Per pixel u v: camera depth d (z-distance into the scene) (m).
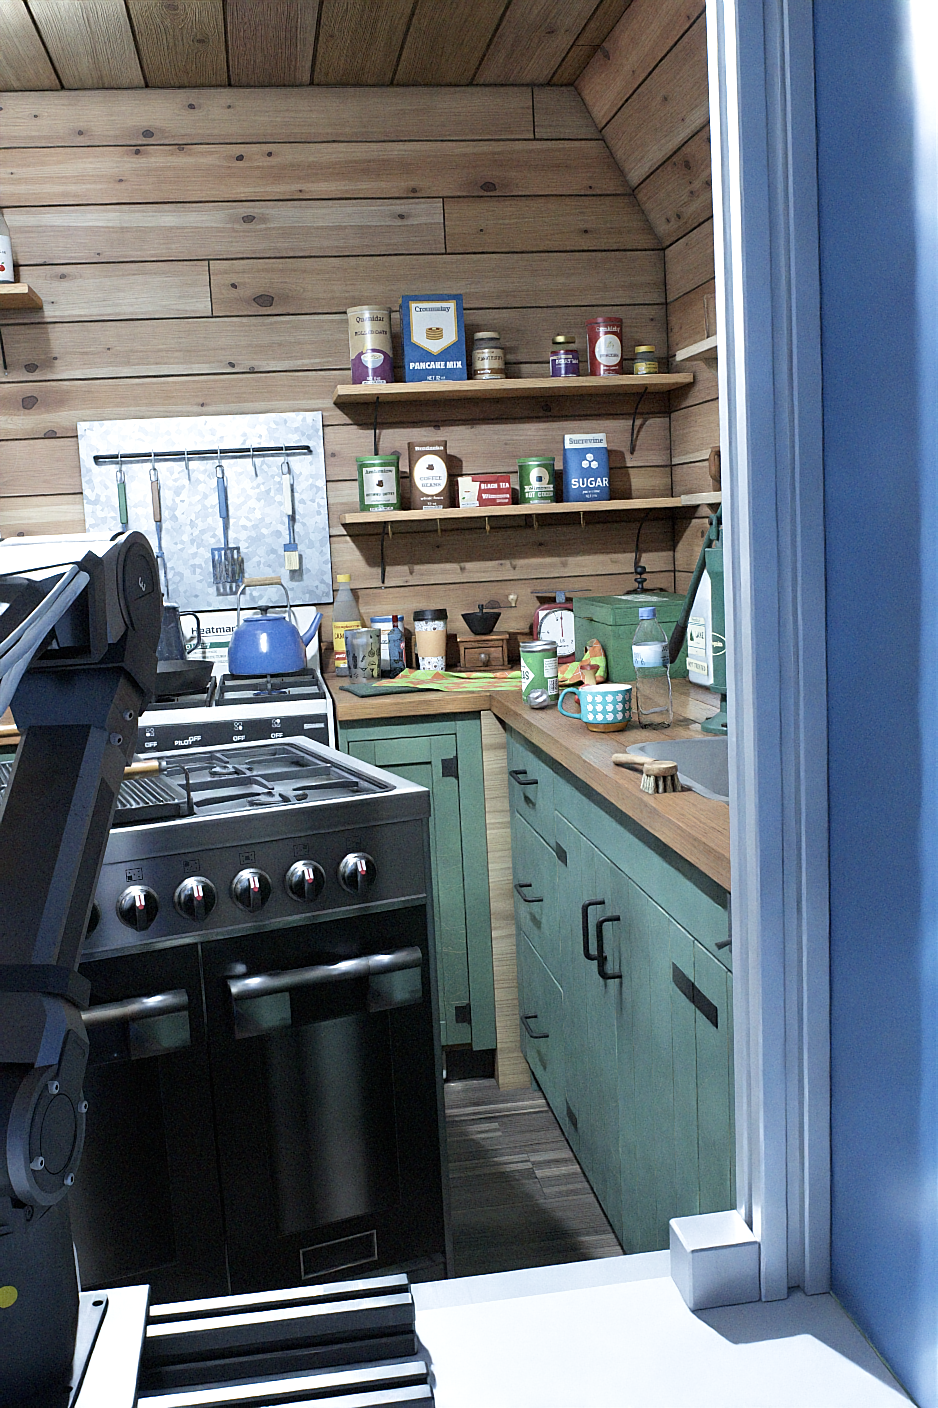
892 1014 0.622
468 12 2.819
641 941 1.891
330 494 3.382
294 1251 1.855
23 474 3.263
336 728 2.919
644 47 2.878
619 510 3.502
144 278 3.245
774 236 0.643
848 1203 0.686
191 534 3.330
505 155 3.336
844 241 0.613
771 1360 0.661
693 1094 1.692
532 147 3.344
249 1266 1.830
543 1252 2.309
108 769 0.705
